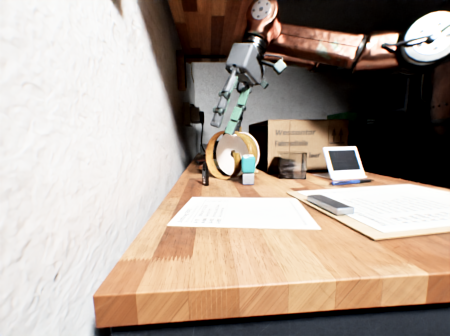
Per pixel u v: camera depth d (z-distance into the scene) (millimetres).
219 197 451
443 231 265
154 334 203
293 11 1931
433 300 194
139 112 422
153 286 180
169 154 735
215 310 180
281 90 2317
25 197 160
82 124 235
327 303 187
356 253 225
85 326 227
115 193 303
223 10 648
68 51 210
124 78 352
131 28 392
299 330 213
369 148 1901
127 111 360
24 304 155
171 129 780
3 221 141
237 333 209
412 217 307
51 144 189
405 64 464
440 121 655
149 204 472
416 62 443
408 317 220
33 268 163
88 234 236
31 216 164
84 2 244
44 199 177
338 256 220
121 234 322
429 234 262
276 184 565
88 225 236
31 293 161
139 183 406
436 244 241
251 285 180
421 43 435
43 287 172
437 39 425
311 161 750
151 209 490
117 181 309
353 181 547
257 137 993
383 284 188
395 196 414
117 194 309
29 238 161
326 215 336
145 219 443
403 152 1954
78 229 219
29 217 162
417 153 2541
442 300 195
